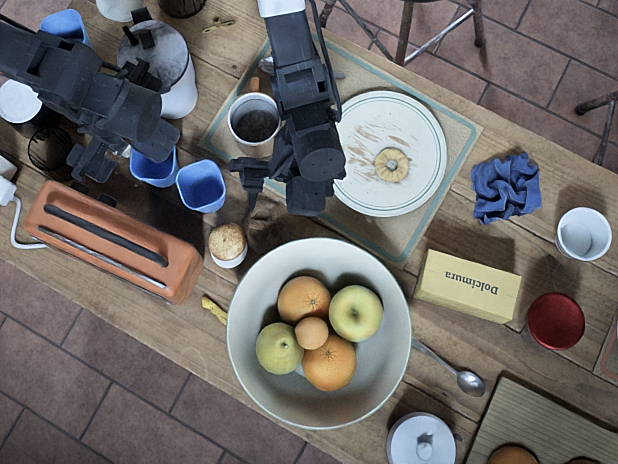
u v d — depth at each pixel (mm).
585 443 1373
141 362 2356
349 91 1566
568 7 2551
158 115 1203
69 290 1505
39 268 1519
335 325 1380
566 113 2467
